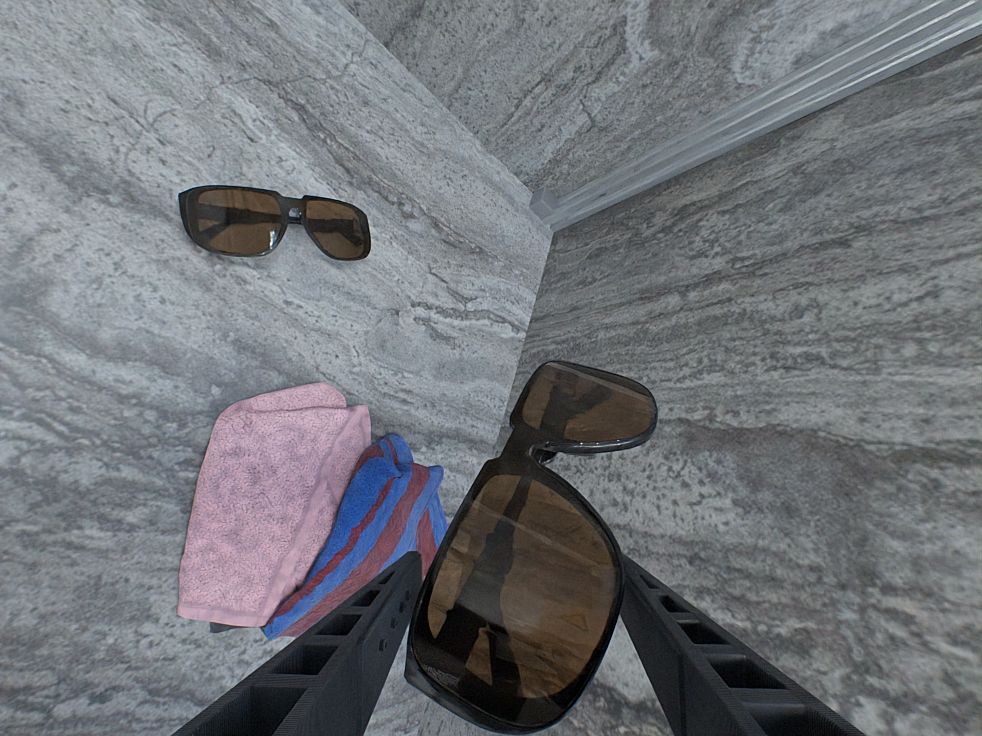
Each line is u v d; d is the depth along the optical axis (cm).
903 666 19.5
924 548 20.6
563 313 50.4
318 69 39.3
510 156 53.2
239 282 33.3
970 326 22.8
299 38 38.4
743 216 36.9
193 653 29.3
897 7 30.6
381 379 40.6
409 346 42.9
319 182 38.3
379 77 43.6
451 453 45.1
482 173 52.1
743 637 24.4
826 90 34.8
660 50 37.5
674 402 34.2
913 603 20.1
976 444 20.8
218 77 33.7
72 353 26.7
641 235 45.9
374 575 32.6
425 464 42.9
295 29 38.2
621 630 29.7
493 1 37.5
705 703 7.0
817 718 6.2
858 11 31.4
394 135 44.1
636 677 27.7
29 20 26.8
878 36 31.6
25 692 24.1
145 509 28.3
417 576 13.2
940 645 19.0
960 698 18.0
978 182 25.2
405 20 41.2
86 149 28.0
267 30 36.5
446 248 47.3
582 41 38.5
